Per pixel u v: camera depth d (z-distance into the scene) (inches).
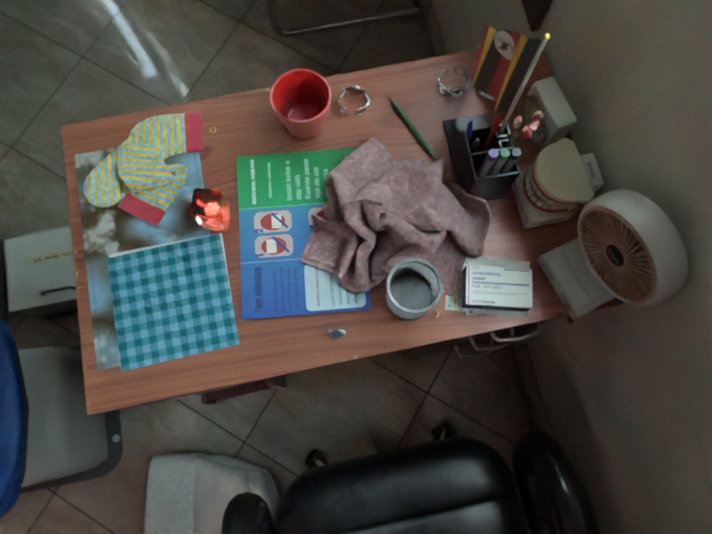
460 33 65.00
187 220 40.19
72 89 75.55
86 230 40.05
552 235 39.87
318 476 44.97
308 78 39.42
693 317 32.52
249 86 75.56
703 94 28.15
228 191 40.74
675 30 29.24
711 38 26.88
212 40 77.25
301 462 64.21
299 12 78.24
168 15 78.21
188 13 78.28
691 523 37.08
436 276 35.32
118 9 78.47
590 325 46.26
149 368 37.77
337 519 43.01
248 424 65.23
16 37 77.47
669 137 31.44
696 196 30.18
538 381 62.11
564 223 40.08
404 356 67.00
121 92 75.42
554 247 39.66
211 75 75.97
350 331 38.31
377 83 42.76
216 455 62.55
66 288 61.67
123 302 38.71
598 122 38.65
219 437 64.88
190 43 77.15
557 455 39.98
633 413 41.96
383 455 46.37
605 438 47.73
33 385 54.94
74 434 56.45
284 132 41.83
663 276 30.54
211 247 39.63
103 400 37.29
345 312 38.62
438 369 66.63
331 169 40.91
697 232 30.69
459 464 44.17
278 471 63.99
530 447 41.66
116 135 41.82
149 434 65.00
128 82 75.82
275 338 38.22
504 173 37.89
